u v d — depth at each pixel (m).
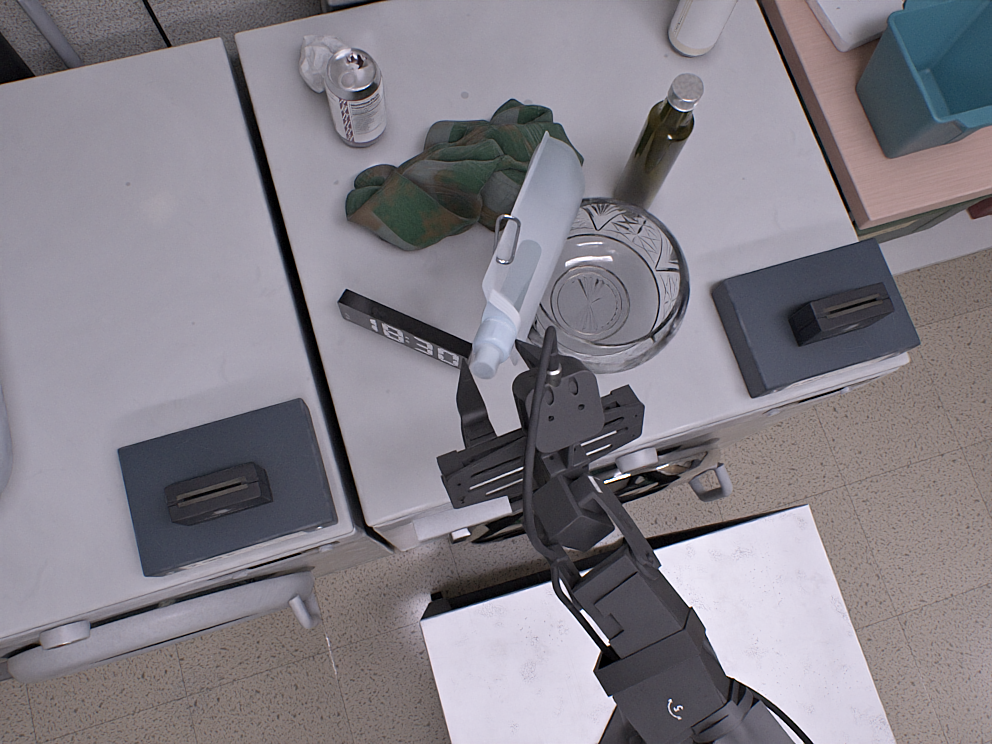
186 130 1.015
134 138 1.008
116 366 0.942
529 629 0.928
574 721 0.909
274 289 0.975
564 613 0.935
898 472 1.927
